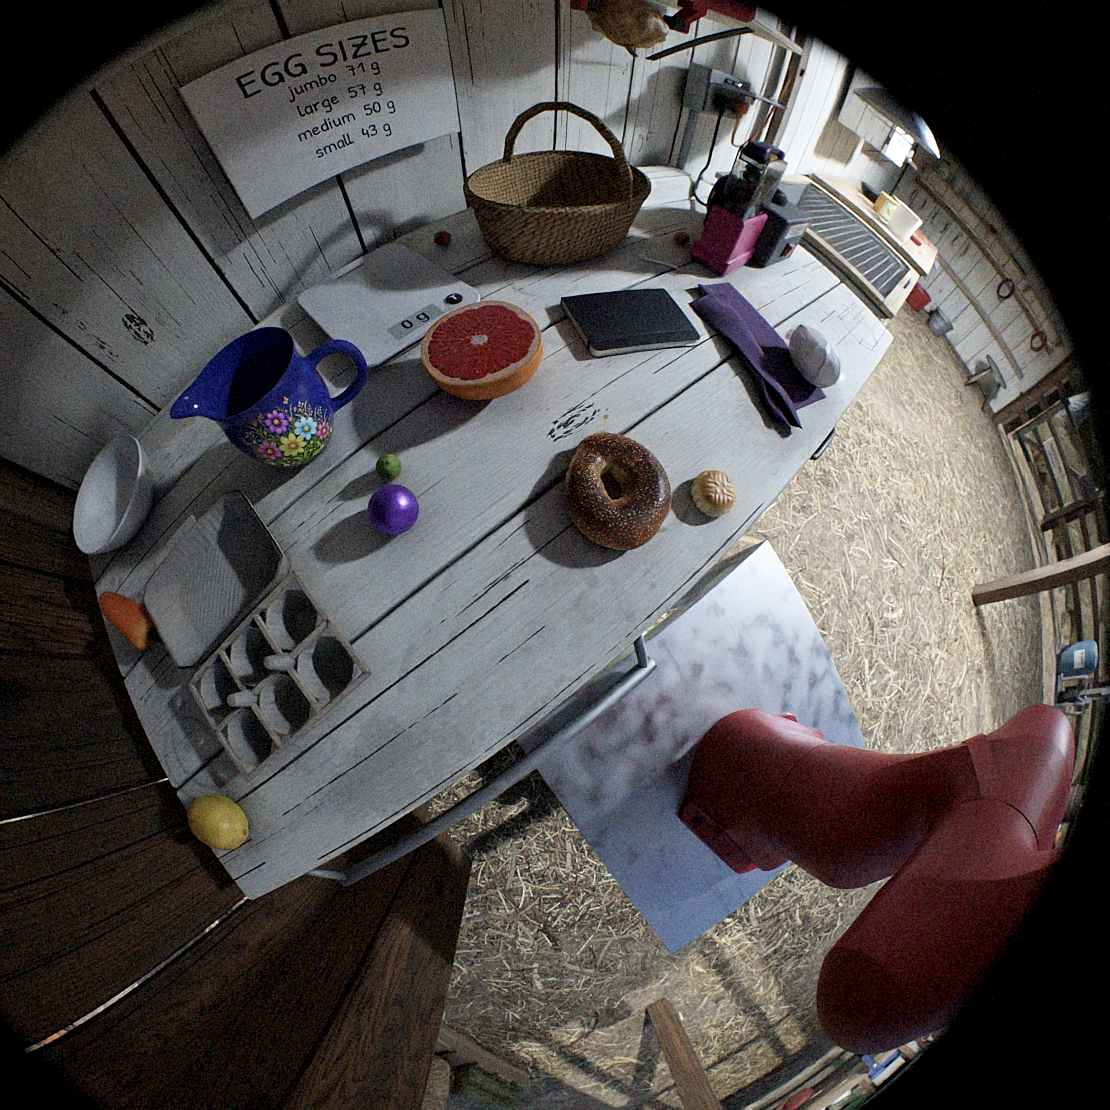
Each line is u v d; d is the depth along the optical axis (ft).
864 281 1.212
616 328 1.134
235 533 1.123
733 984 2.775
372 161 0.960
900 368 4.004
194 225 0.778
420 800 0.985
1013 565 3.031
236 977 0.796
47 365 0.720
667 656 1.293
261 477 1.183
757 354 1.078
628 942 3.146
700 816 1.161
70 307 0.638
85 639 1.268
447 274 1.204
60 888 0.474
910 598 3.431
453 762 0.997
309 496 1.153
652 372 1.141
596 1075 2.583
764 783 0.843
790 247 1.053
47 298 0.518
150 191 0.517
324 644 1.012
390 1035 1.010
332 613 1.088
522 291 1.237
